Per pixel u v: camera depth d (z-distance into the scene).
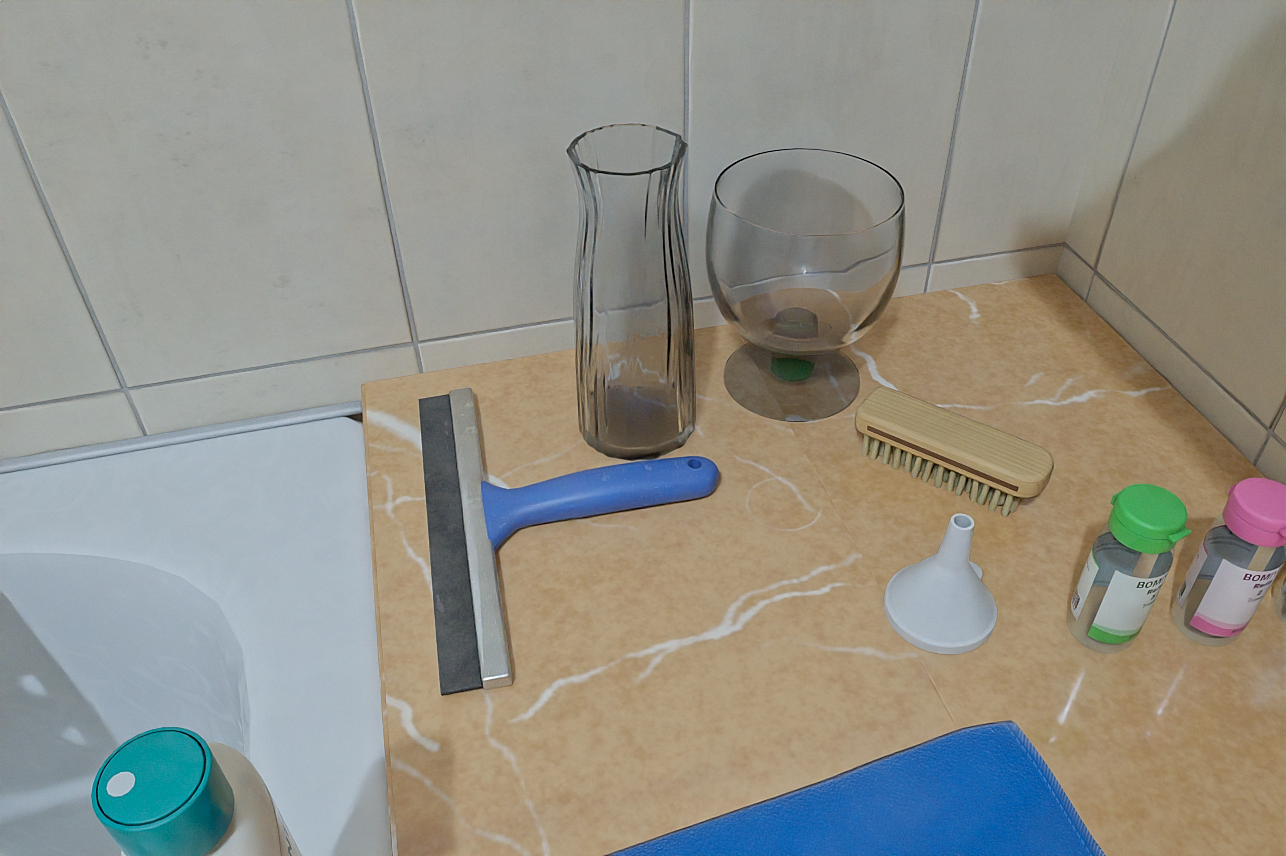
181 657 0.681
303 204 0.647
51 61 0.556
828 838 0.460
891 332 0.779
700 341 0.775
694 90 0.663
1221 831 0.467
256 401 0.732
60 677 0.722
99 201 0.612
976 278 0.825
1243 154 0.624
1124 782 0.488
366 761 0.528
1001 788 0.474
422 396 0.730
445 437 0.681
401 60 0.605
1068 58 0.715
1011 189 0.776
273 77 0.593
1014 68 0.710
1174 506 0.494
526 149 0.661
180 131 0.598
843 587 0.587
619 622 0.571
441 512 0.629
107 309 0.658
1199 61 0.645
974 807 0.469
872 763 0.494
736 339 0.776
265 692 0.563
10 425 0.693
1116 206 0.752
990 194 0.774
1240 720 0.513
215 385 0.715
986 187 0.769
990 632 0.553
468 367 0.755
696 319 0.782
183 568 0.638
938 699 0.528
